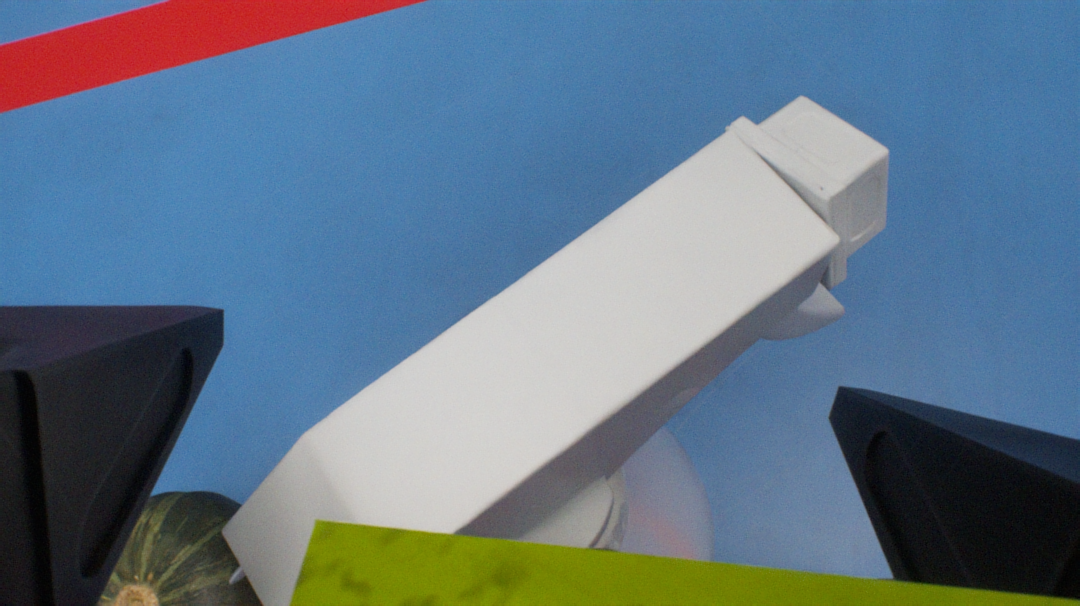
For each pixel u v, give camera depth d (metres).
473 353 0.096
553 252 0.353
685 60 0.379
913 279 0.335
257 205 0.373
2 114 0.403
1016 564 0.078
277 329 0.352
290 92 0.392
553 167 0.367
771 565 0.303
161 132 0.391
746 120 0.105
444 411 0.094
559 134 0.372
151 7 0.417
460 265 0.354
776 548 0.305
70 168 0.388
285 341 0.349
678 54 0.381
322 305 0.354
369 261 0.359
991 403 0.316
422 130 0.379
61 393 0.068
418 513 0.090
